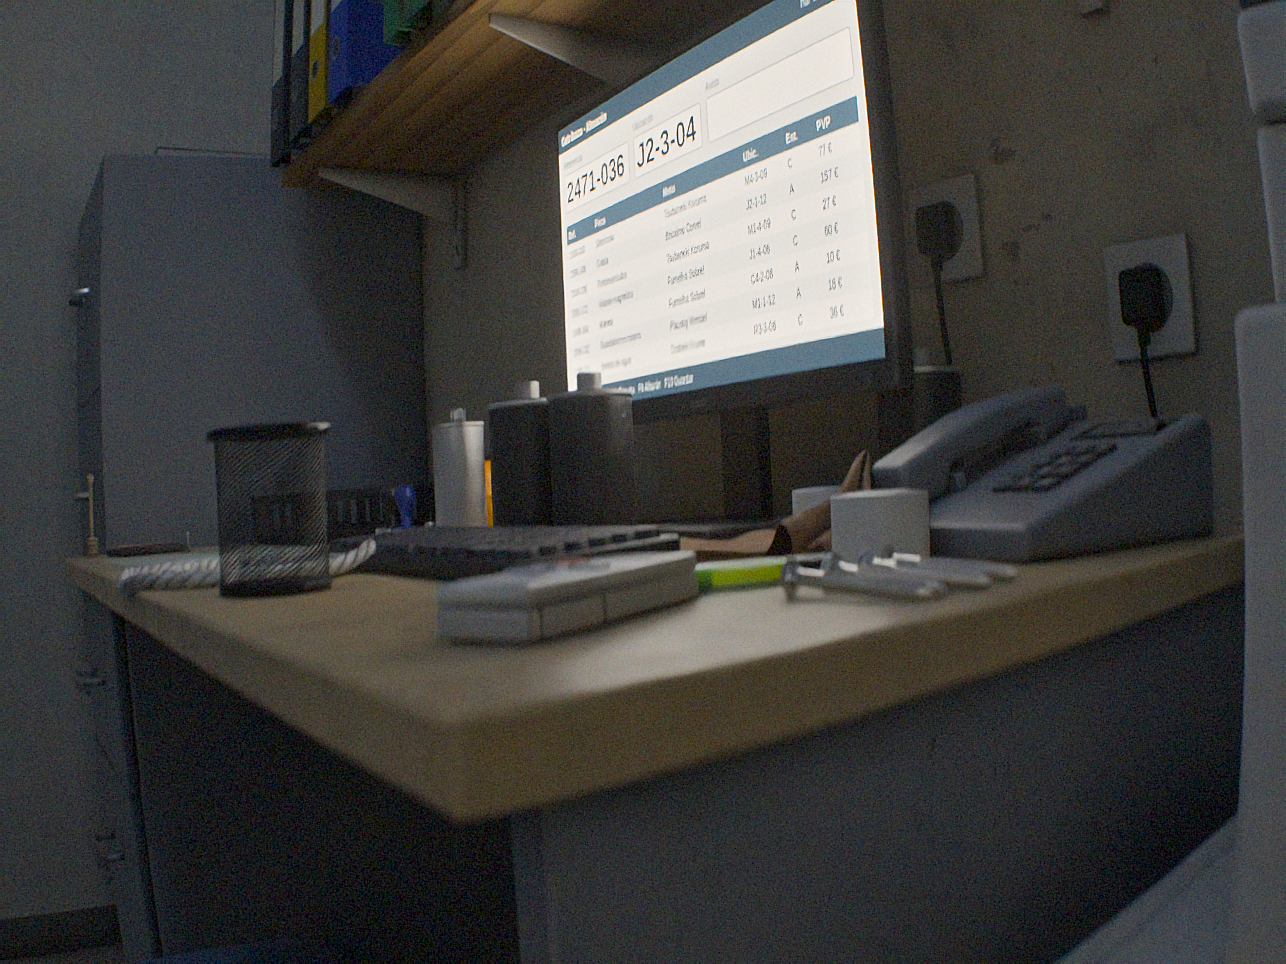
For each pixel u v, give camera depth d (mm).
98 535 1707
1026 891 500
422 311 1961
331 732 388
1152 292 762
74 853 1960
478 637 436
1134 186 797
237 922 1218
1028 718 497
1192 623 620
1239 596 675
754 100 943
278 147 1644
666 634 432
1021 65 882
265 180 1773
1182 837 620
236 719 1231
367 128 1495
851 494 650
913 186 1004
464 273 1811
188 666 1197
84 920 1962
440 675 365
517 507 984
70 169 1975
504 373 1705
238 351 1747
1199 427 647
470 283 1793
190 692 1198
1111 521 612
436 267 1904
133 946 1352
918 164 997
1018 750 492
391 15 1230
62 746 1958
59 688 1960
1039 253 887
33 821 1910
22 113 1903
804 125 888
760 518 1041
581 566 483
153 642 1172
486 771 303
